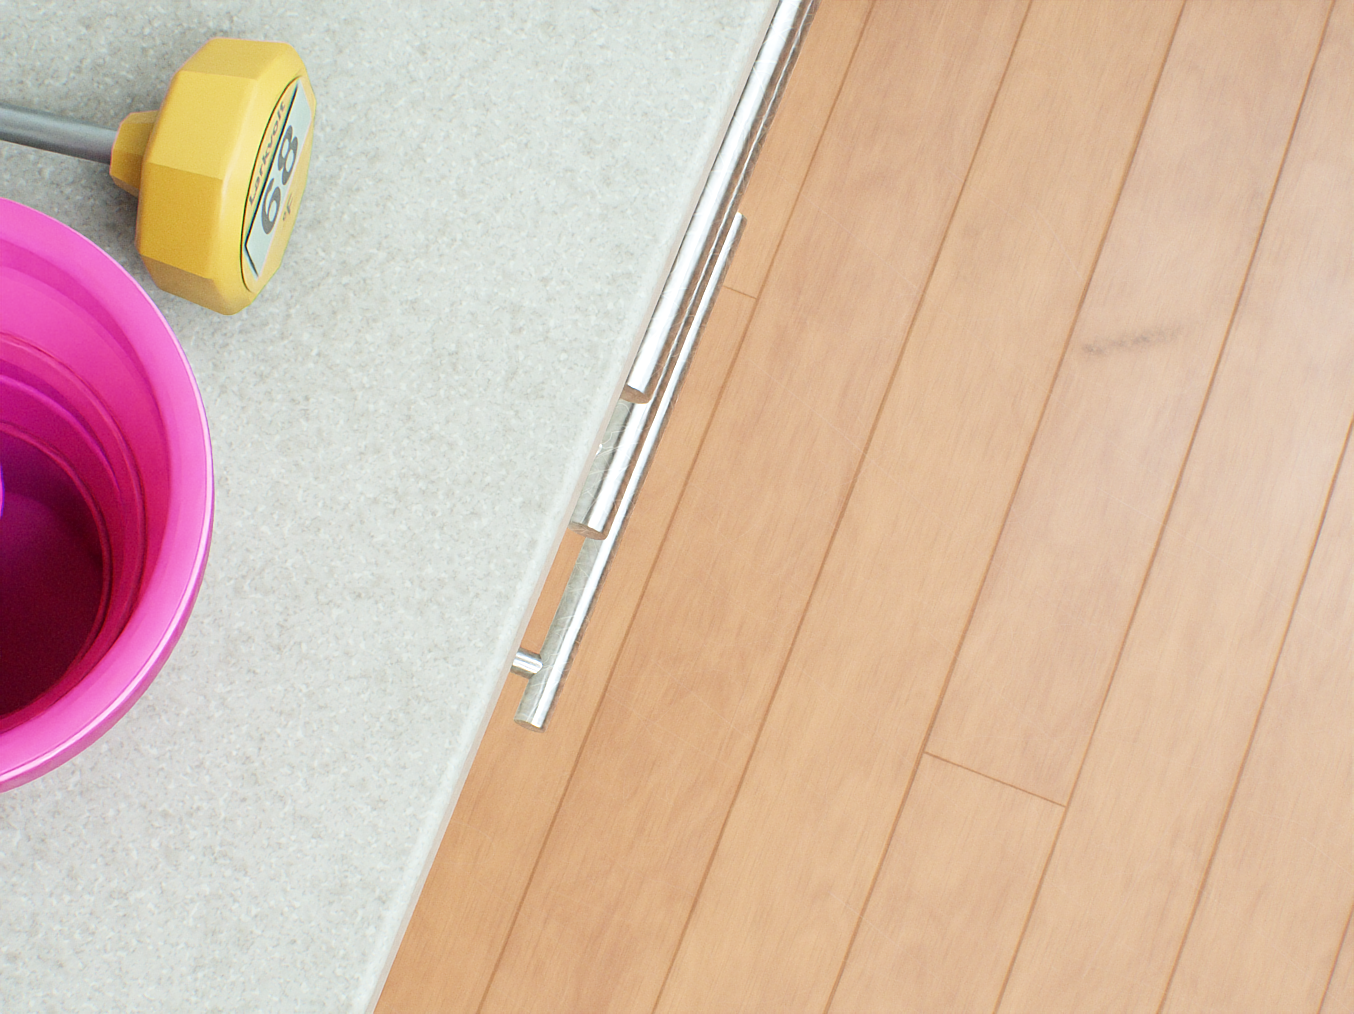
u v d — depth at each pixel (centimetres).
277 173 47.1
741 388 144.0
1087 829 140.2
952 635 141.9
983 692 141.4
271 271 48.5
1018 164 148.3
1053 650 142.2
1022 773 140.6
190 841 46.9
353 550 48.3
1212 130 149.7
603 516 72.7
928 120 148.4
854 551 142.5
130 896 46.6
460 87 50.5
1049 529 143.7
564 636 100.6
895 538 142.9
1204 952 139.2
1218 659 142.8
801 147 147.4
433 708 47.8
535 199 50.1
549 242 49.9
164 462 40.7
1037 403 145.2
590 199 50.2
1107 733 141.4
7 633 47.2
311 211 49.7
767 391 144.1
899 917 138.3
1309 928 139.9
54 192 49.4
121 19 50.2
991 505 143.7
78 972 46.2
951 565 142.8
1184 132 149.6
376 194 49.9
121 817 46.9
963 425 144.6
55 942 46.3
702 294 74.6
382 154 50.1
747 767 139.5
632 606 140.9
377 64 50.5
